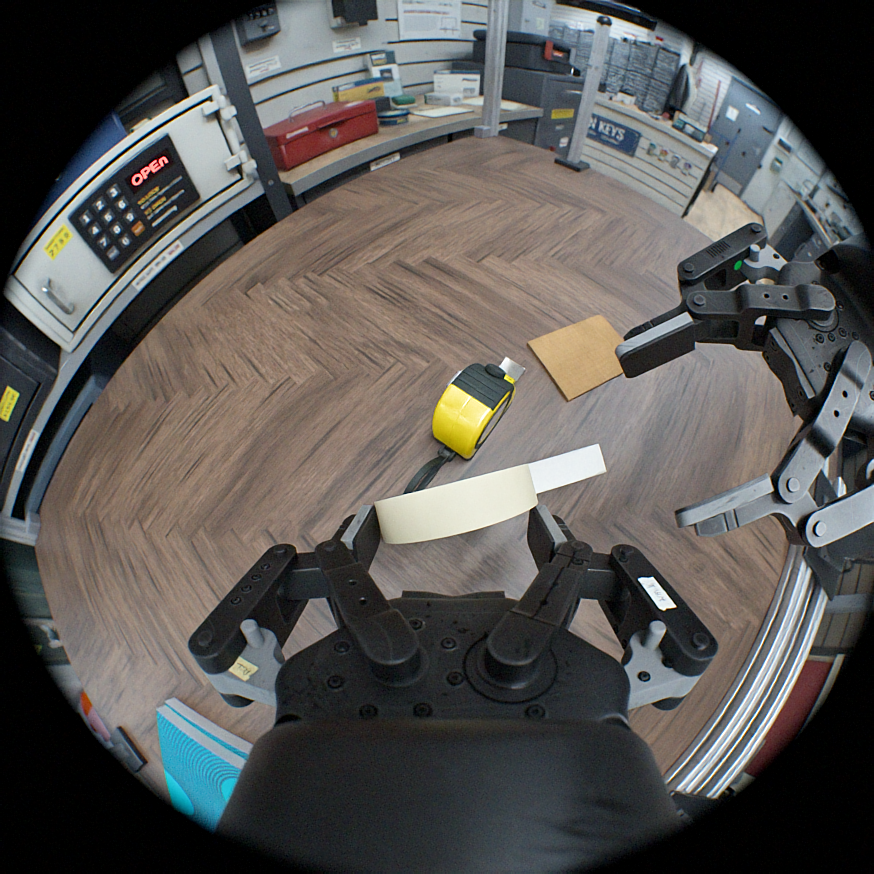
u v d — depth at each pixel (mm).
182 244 329
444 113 558
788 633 139
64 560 186
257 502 231
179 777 90
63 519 207
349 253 338
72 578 179
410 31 444
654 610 65
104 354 387
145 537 213
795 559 181
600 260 336
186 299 329
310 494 234
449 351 280
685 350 111
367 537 128
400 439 250
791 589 161
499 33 258
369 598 73
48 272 139
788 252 1543
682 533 217
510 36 444
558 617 64
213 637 53
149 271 307
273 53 302
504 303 302
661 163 1449
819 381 55
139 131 131
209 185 292
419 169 431
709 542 212
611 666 52
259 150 310
